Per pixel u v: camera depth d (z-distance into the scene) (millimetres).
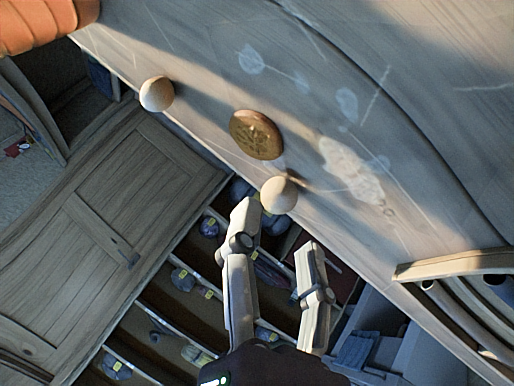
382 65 100
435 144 111
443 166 117
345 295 1887
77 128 1865
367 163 149
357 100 122
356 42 98
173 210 2051
